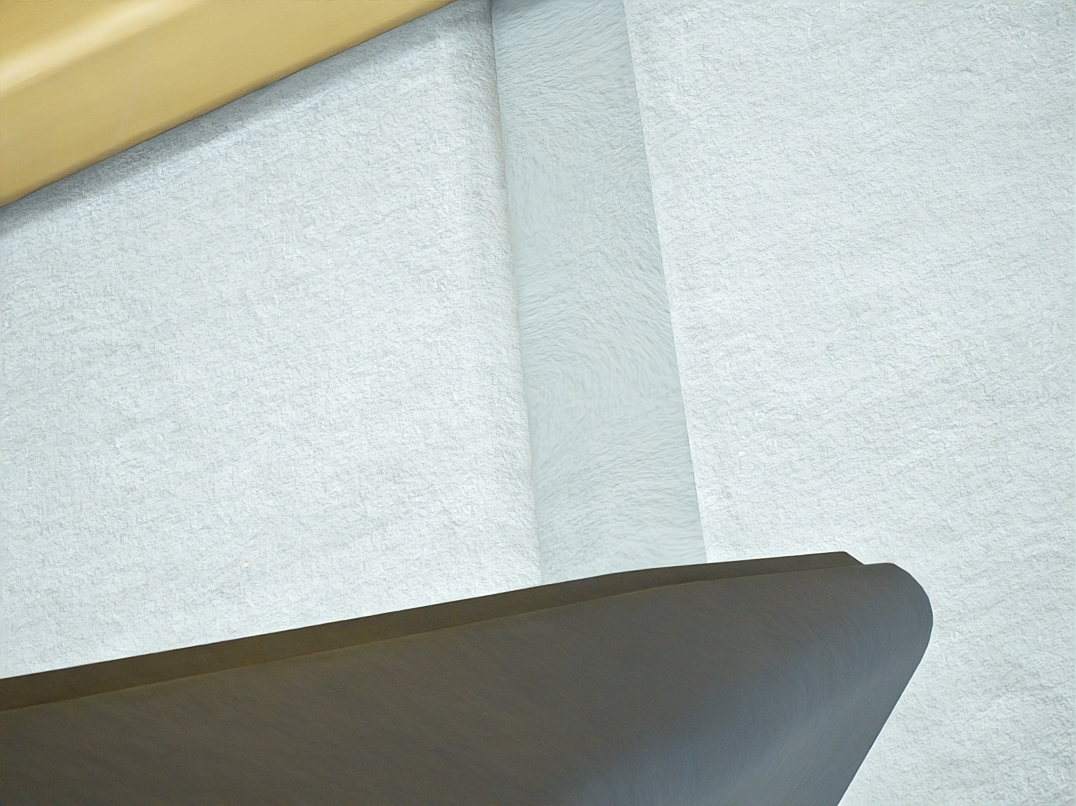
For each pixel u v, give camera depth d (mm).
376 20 285
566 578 240
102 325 288
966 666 215
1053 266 235
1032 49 251
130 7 283
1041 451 224
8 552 274
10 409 287
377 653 51
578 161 272
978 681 214
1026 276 235
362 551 251
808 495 232
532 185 273
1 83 288
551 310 261
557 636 57
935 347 236
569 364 256
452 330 263
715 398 244
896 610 72
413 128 283
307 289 276
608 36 281
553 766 50
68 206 303
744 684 60
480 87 283
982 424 228
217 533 261
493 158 277
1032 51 251
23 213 306
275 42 286
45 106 290
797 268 248
